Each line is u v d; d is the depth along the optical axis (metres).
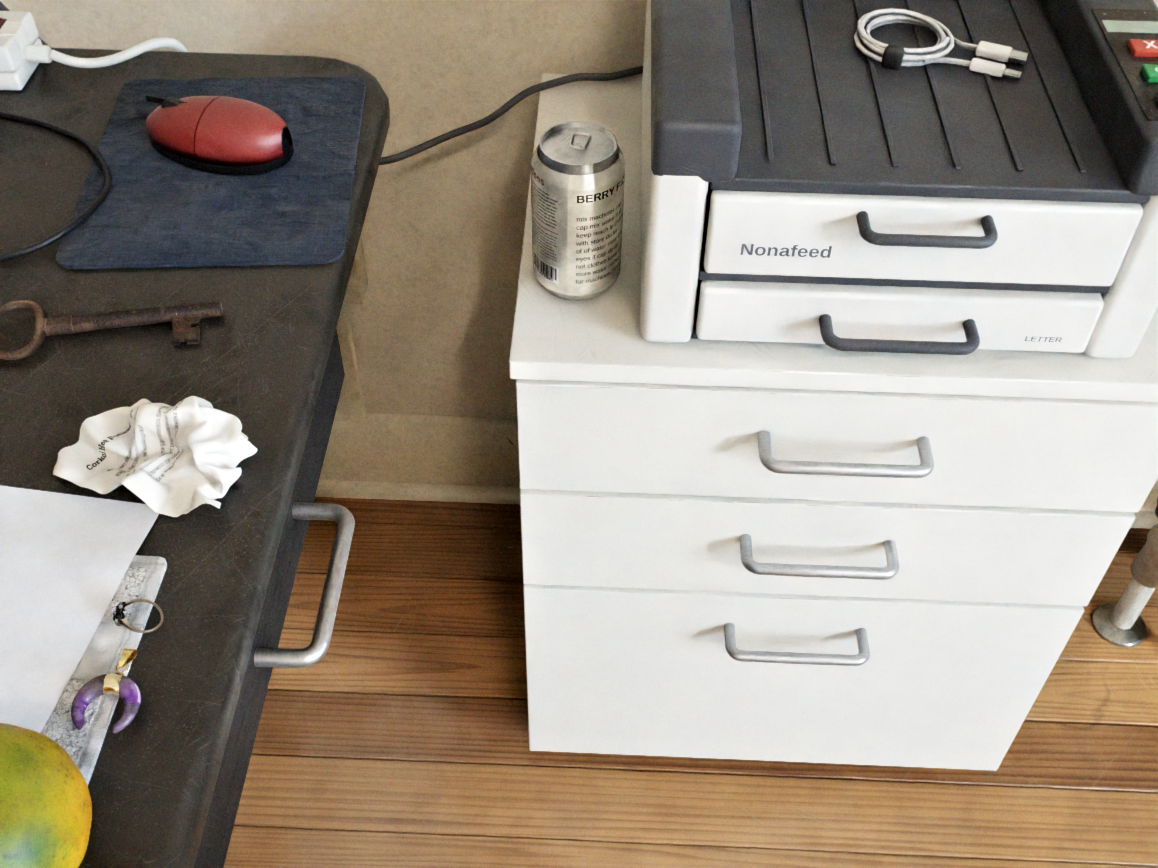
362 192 0.824
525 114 1.204
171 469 0.638
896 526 0.994
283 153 0.825
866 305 0.837
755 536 1.011
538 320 0.903
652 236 0.808
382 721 1.373
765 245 0.804
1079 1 0.861
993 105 0.834
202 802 0.526
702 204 0.788
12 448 0.656
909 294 0.833
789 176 0.775
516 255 1.334
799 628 1.106
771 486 0.964
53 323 0.709
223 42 1.160
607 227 0.868
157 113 0.828
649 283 0.837
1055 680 1.418
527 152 1.236
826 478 0.954
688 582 1.062
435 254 1.338
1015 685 1.161
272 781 1.321
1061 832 1.291
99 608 0.580
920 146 0.800
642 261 0.887
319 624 0.648
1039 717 1.385
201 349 0.710
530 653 1.155
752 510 0.986
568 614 1.105
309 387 0.695
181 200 0.804
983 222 0.778
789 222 0.790
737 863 1.264
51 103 0.887
